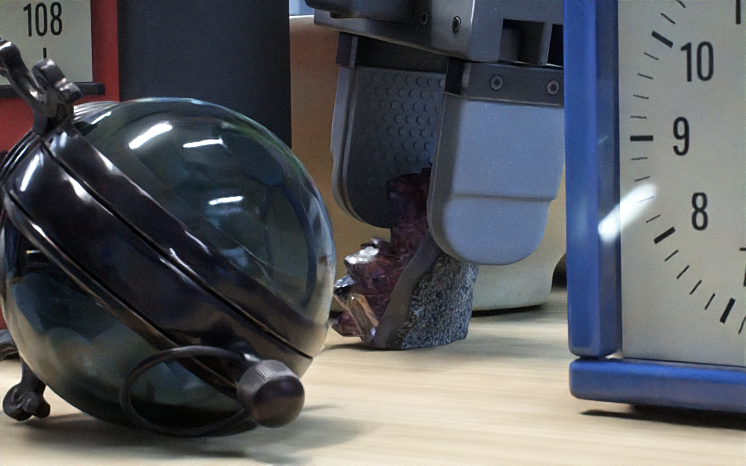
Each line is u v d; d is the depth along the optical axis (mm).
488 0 579
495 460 410
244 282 428
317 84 703
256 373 415
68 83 452
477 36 579
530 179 609
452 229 601
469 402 500
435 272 615
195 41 602
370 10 597
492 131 599
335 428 459
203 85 605
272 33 631
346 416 479
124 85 585
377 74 649
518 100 600
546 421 465
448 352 616
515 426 458
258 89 626
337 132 655
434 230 605
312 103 705
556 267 883
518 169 606
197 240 425
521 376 552
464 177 598
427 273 616
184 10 598
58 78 454
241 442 441
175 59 595
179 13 596
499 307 735
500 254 612
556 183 614
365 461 412
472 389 525
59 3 598
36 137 472
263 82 628
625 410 481
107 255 424
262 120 627
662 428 451
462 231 603
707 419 465
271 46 631
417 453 421
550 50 616
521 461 409
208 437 449
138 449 434
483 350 620
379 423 466
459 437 442
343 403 502
